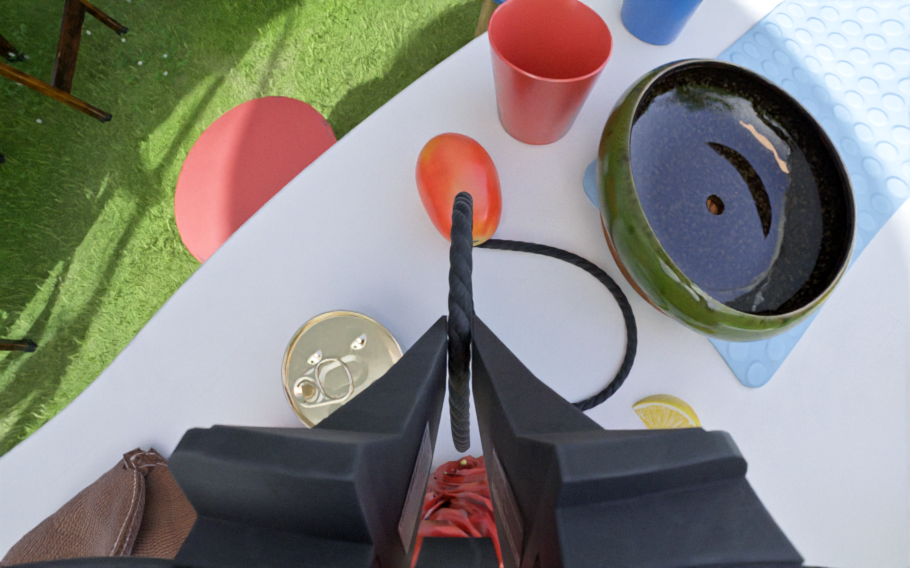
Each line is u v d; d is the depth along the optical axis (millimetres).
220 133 583
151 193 913
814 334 237
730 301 227
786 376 232
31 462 243
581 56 249
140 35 1088
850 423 219
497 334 255
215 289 273
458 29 977
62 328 831
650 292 206
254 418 248
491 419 88
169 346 263
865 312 238
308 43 997
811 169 229
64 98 866
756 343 237
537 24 244
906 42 295
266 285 271
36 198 944
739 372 233
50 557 207
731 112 255
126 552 196
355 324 225
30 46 1120
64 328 830
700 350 243
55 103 1040
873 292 241
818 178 225
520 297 260
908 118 274
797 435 220
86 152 974
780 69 294
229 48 1021
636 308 254
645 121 257
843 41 300
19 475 241
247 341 262
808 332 238
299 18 1028
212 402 251
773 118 241
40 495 237
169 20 1092
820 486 210
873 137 272
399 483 67
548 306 258
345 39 991
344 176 289
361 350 221
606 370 245
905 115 275
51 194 944
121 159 953
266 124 580
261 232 282
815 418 222
